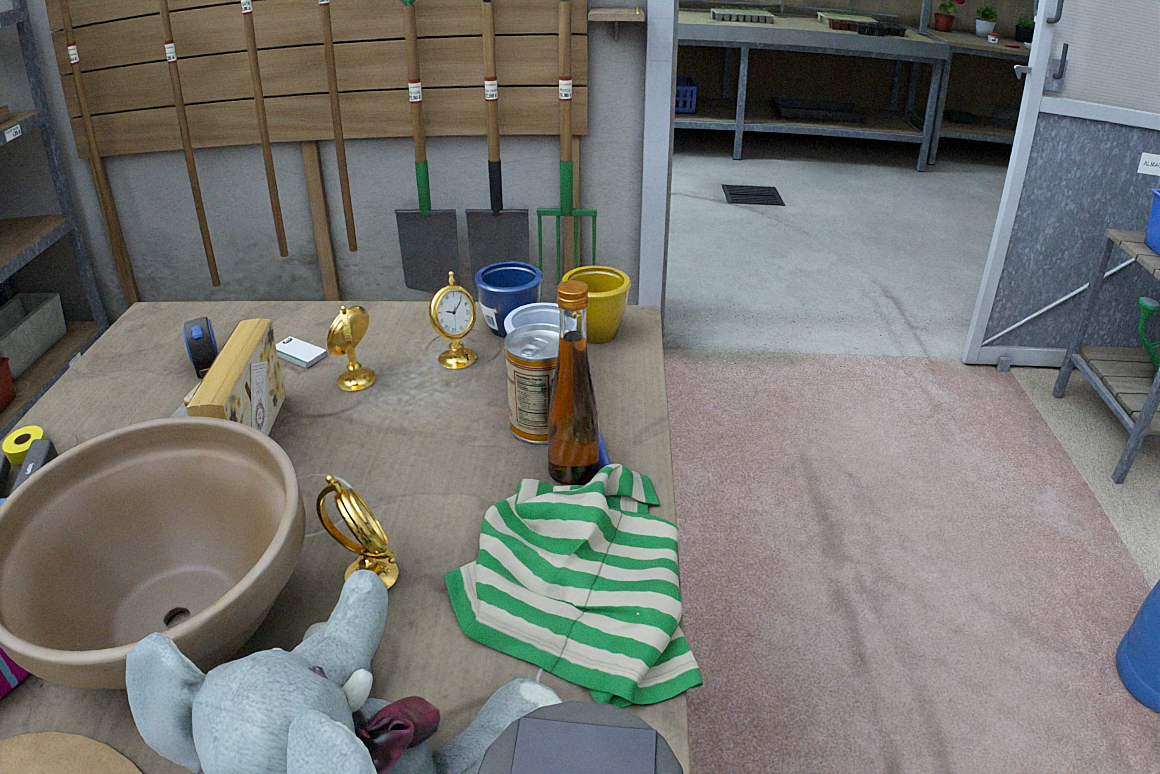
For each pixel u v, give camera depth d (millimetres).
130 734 534
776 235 3510
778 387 2463
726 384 2481
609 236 2454
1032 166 2159
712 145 4727
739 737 1435
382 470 816
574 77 2138
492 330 1048
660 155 2221
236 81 2177
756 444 2220
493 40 2031
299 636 629
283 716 359
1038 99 2026
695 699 1515
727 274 3157
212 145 2294
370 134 2261
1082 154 2116
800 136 4965
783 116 4522
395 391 941
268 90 2192
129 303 2658
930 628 1633
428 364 991
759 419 2321
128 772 502
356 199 2428
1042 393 2415
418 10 2049
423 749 479
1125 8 1851
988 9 4354
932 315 2872
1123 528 1854
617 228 2437
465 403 918
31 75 2112
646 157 2228
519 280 1066
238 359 798
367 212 2452
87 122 2147
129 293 2634
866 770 1350
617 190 2367
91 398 933
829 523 1938
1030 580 1730
